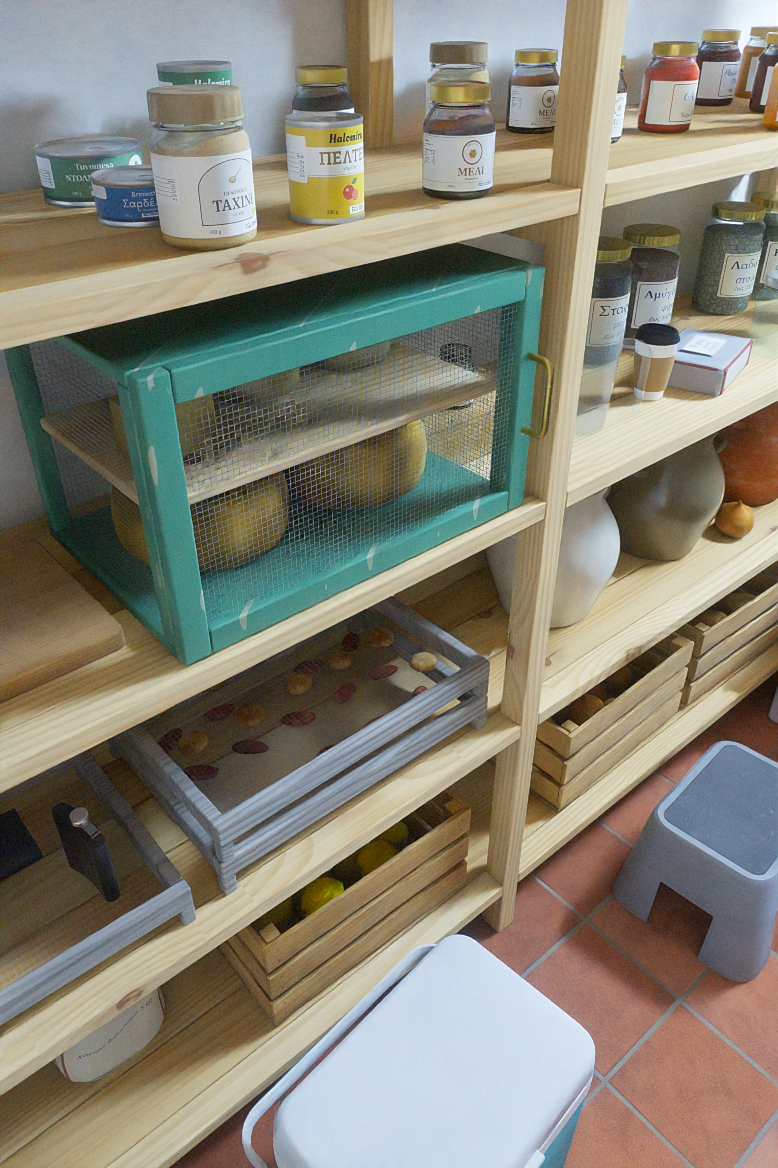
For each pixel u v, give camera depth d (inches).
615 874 68.39
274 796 41.88
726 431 70.36
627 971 61.75
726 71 55.27
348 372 41.89
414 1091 42.51
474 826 65.42
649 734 72.08
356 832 46.04
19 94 34.70
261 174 38.47
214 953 57.09
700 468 62.44
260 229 30.24
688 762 77.98
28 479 41.85
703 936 63.96
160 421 28.05
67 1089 50.19
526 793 56.96
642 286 58.88
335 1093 42.45
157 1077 50.70
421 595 63.48
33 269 26.33
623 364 58.96
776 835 60.65
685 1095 54.93
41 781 47.38
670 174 38.94
